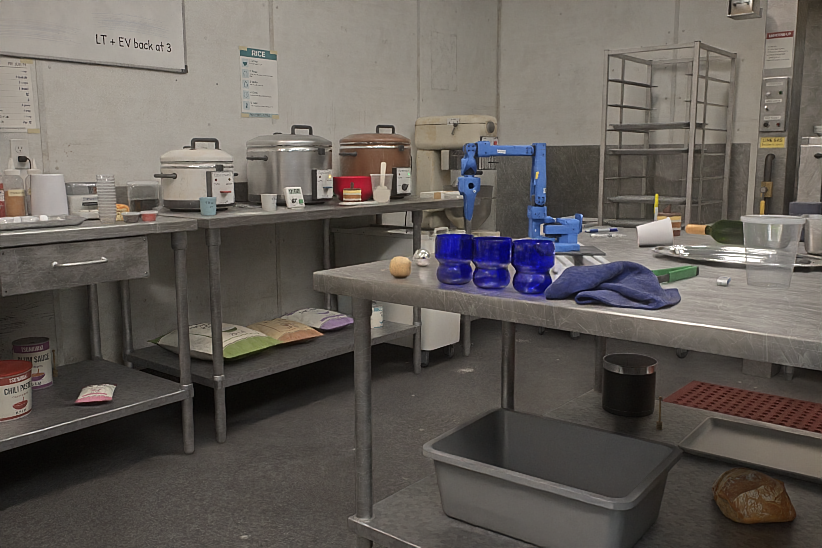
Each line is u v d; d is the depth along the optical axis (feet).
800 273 5.646
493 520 5.853
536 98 17.720
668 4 15.546
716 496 6.270
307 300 14.123
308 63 13.584
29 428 8.019
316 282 5.765
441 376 12.848
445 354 14.022
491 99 18.195
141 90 11.123
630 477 6.278
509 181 18.444
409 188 13.291
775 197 12.276
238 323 12.921
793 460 7.280
